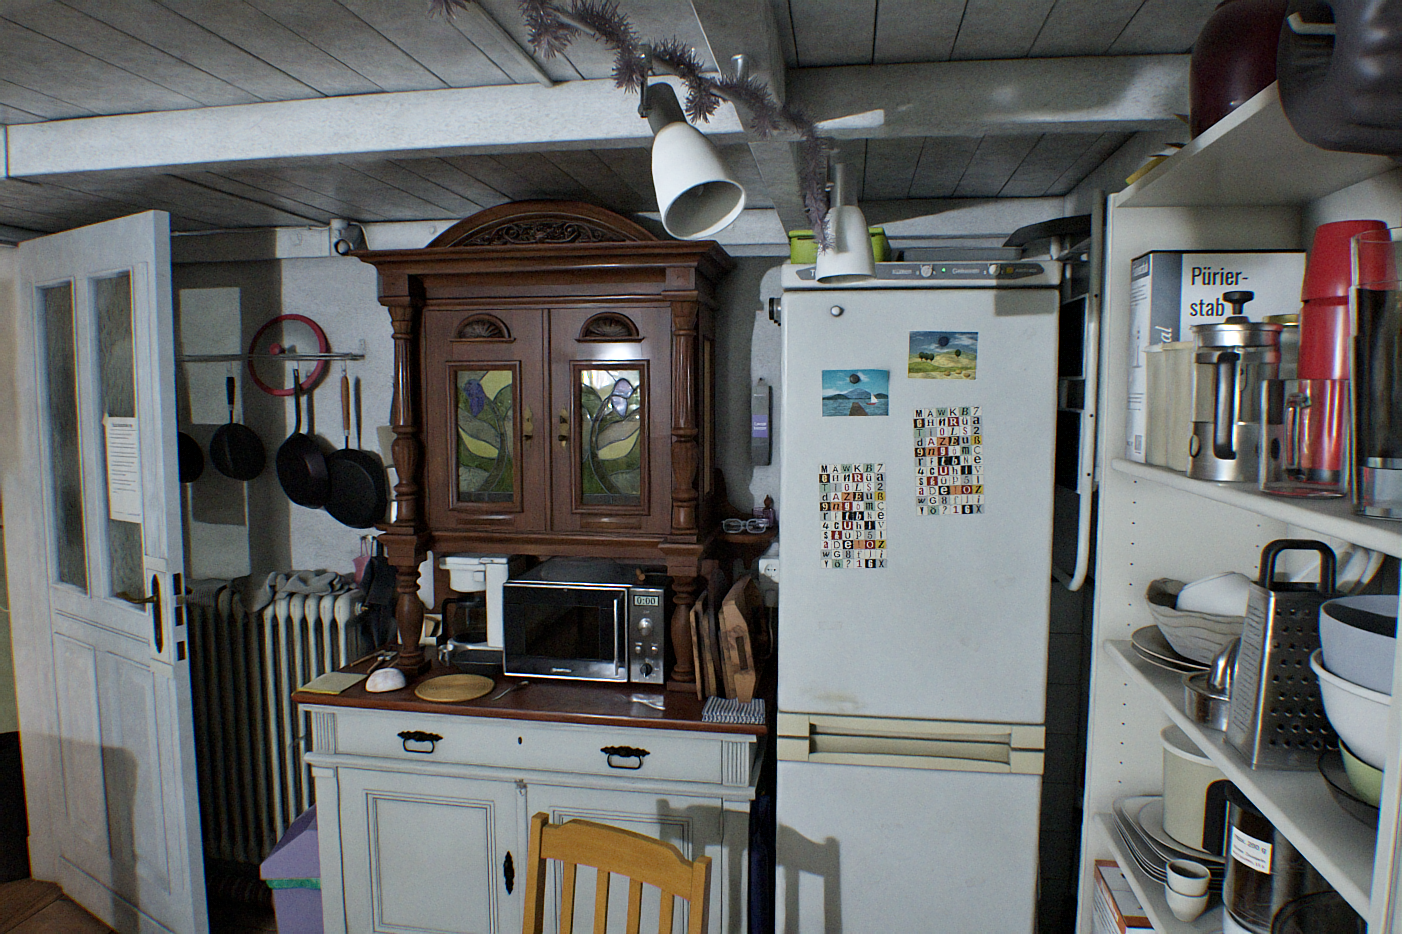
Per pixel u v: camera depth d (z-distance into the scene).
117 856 2.670
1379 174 1.084
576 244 2.252
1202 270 1.223
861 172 2.155
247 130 1.595
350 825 2.373
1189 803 1.325
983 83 1.391
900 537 1.979
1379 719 0.704
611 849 1.709
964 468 1.944
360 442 2.878
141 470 2.395
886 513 1.980
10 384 2.850
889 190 2.339
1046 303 1.890
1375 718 0.707
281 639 2.781
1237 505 0.908
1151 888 1.180
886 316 1.945
